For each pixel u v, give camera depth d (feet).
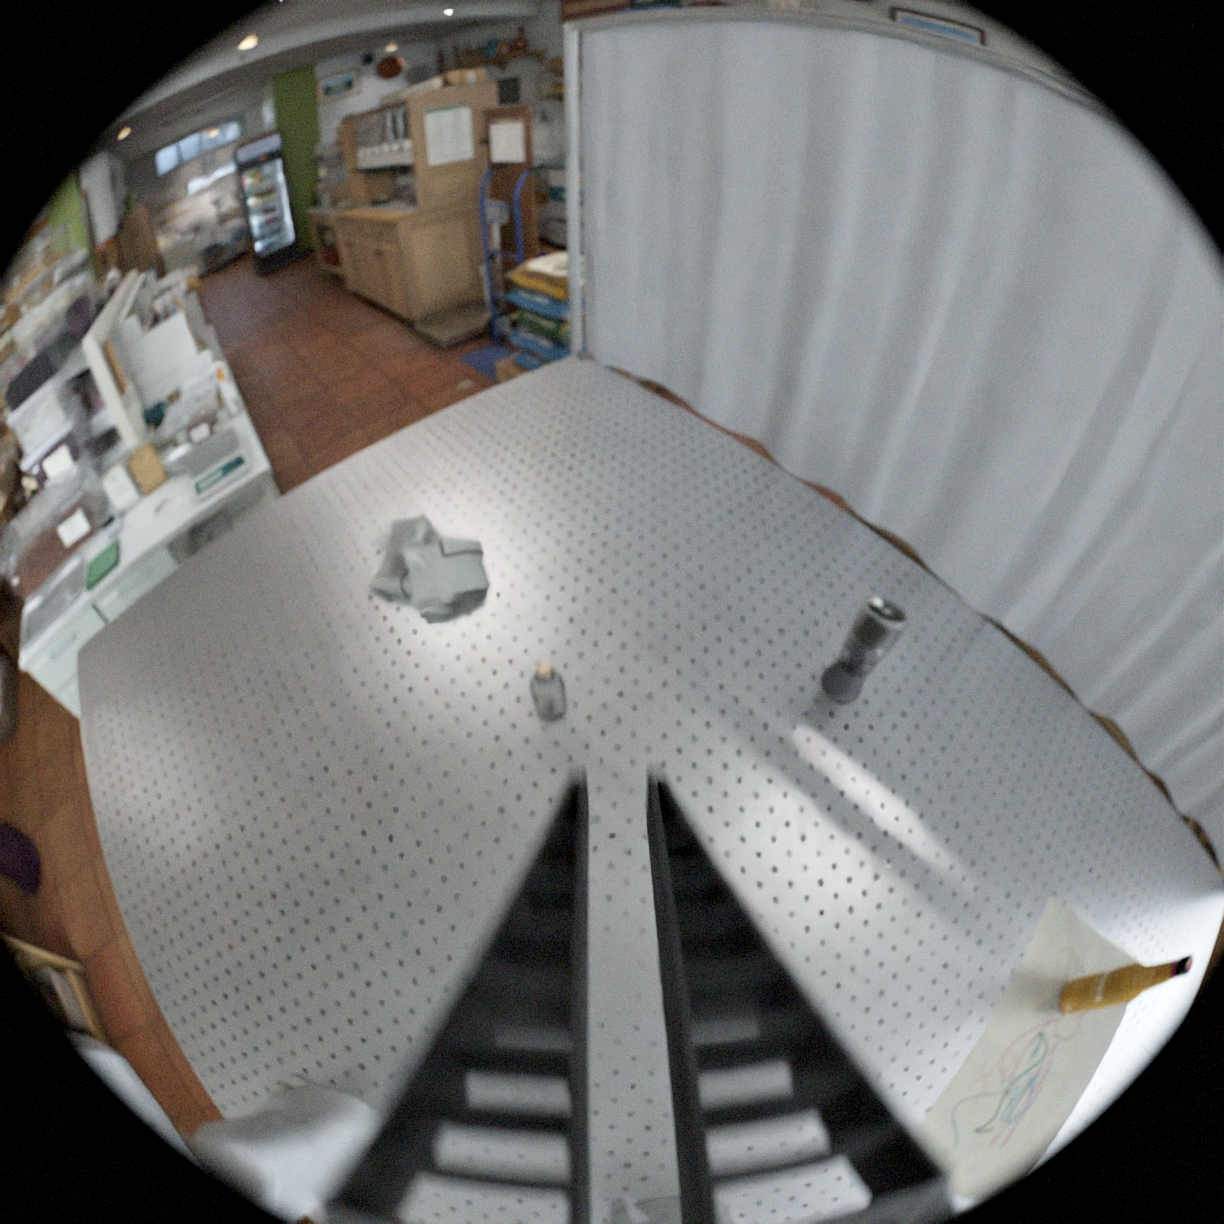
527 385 3.658
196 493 4.135
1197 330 0.861
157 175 13.424
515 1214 0.894
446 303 10.633
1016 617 2.336
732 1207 0.917
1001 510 2.113
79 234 5.823
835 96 1.450
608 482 2.998
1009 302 1.578
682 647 2.351
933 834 1.806
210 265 19.334
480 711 2.151
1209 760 1.427
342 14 6.133
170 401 5.394
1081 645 2.051
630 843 1.840
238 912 1.534
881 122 1.409
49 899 3.036
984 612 2.465
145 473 4.191
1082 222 1.043
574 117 2.421
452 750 2.043
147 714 2.018
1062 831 1.728
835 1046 0.198
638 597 2.512
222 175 15.897
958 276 1.677
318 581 2.555
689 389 3.453
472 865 1.770
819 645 2.387
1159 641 1.598
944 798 1.895
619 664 2.297
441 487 2.978
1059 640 2.181
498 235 9.419
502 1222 0.859
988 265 1.547
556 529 2.771
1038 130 0.913
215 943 1.427
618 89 2.159
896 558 2.698
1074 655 2.109
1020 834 1.755
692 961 0.311
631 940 1.622
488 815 1.890
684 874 0.335
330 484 3.026
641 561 2.645
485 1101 0.174
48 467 3.679
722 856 1.807
